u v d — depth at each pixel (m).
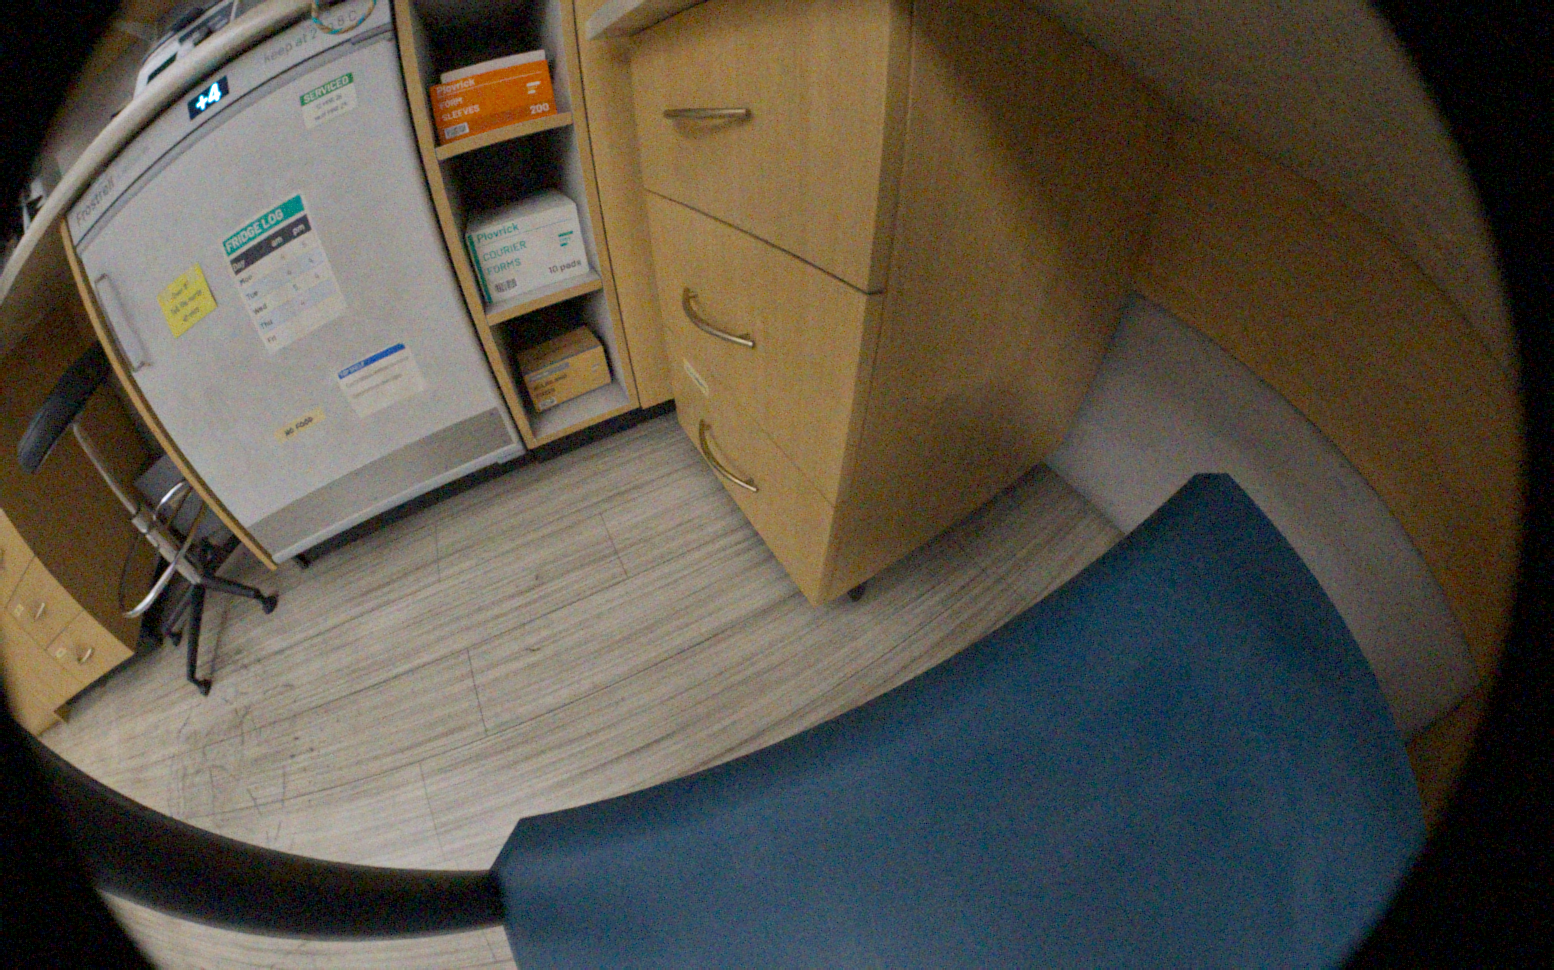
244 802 0.311
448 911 0.061
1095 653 0.118
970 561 0.694
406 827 0.387
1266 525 0.143
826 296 0.314
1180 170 0.365
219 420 0.386
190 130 0.151
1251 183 0.276
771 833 0.093
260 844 0.272
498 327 0.778
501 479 0.852
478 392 0.647
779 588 0.678
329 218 0.367
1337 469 0.285
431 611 0.637
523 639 0.614
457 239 0.499
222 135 0.194
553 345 0.831
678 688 0.570
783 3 0.200
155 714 0.322
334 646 0.567
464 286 0.546
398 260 0.460
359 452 0.577
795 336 0.374
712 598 0.668
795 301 0.353
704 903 0.079
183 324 0.280
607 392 0.860
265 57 0.173
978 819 0.089
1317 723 0.068
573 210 0.596
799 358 0.383
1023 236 0.318
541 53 0.431
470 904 0.069
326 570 0.678
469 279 0.544
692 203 0.442
